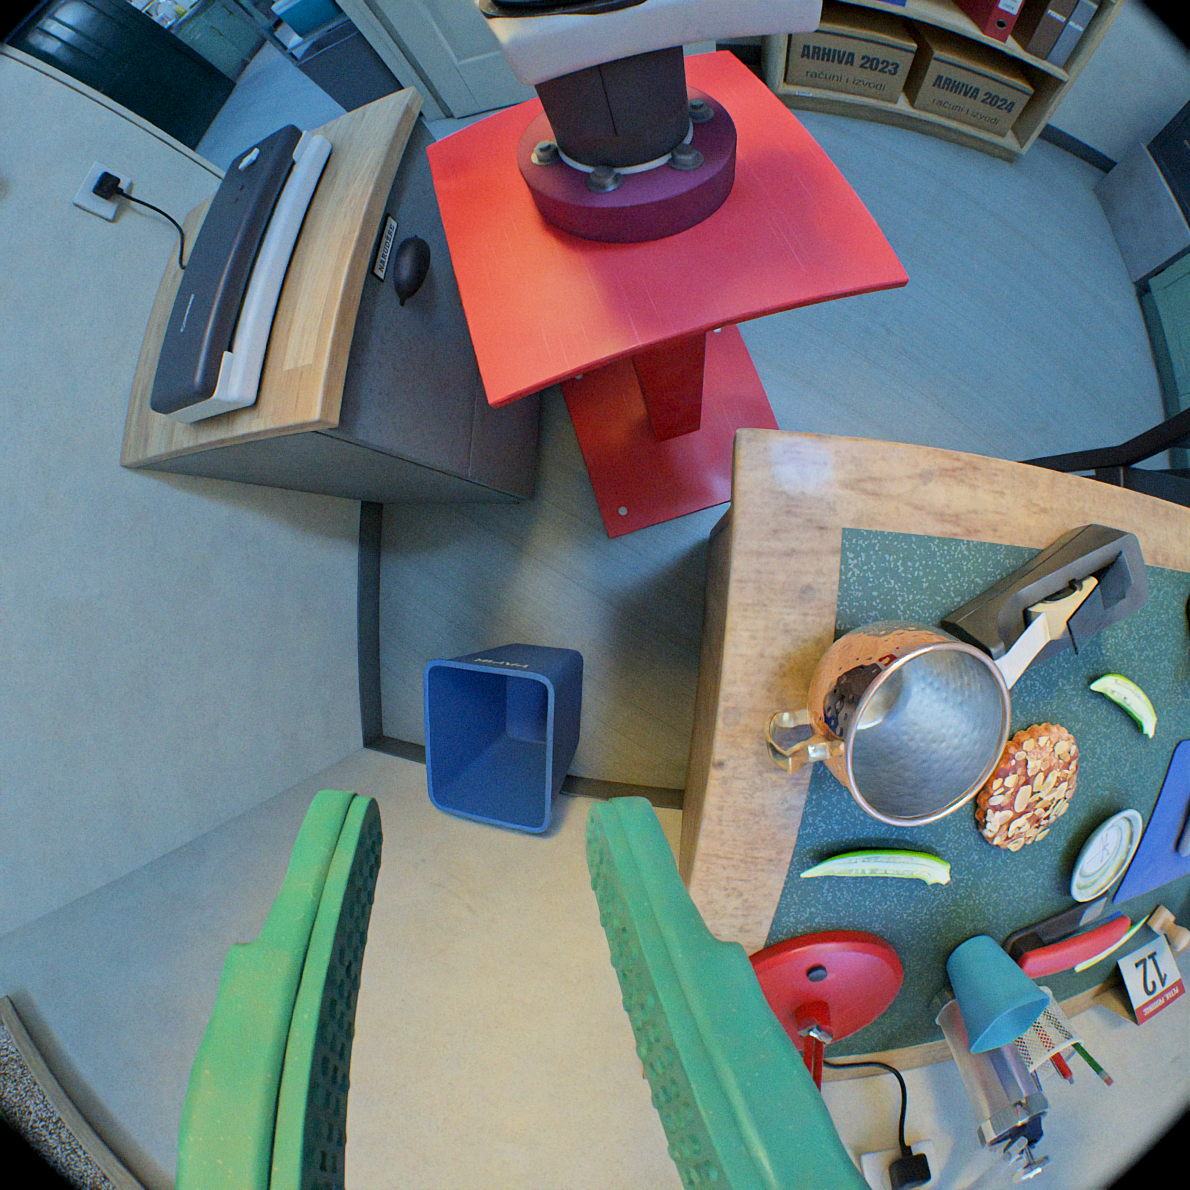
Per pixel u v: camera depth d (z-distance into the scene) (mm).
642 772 1053
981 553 235
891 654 173
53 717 340
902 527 247
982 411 831
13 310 201
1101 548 168
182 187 390
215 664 673
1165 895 158
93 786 389
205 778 623
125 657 483
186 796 573
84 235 263
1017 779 214
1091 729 211
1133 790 193
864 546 253
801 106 835
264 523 784
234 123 1437
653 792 1017
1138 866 179
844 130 829
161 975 271
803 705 244
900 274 245
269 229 321
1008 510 228
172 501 565
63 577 372
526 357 308
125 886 379
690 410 825
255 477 656
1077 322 714
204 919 404
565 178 250
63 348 306
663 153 227
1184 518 175
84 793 369
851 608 257
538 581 1086
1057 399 766
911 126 754
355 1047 298
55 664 354
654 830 71
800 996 248
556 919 590
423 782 988
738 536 271
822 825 264
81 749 381
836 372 914
